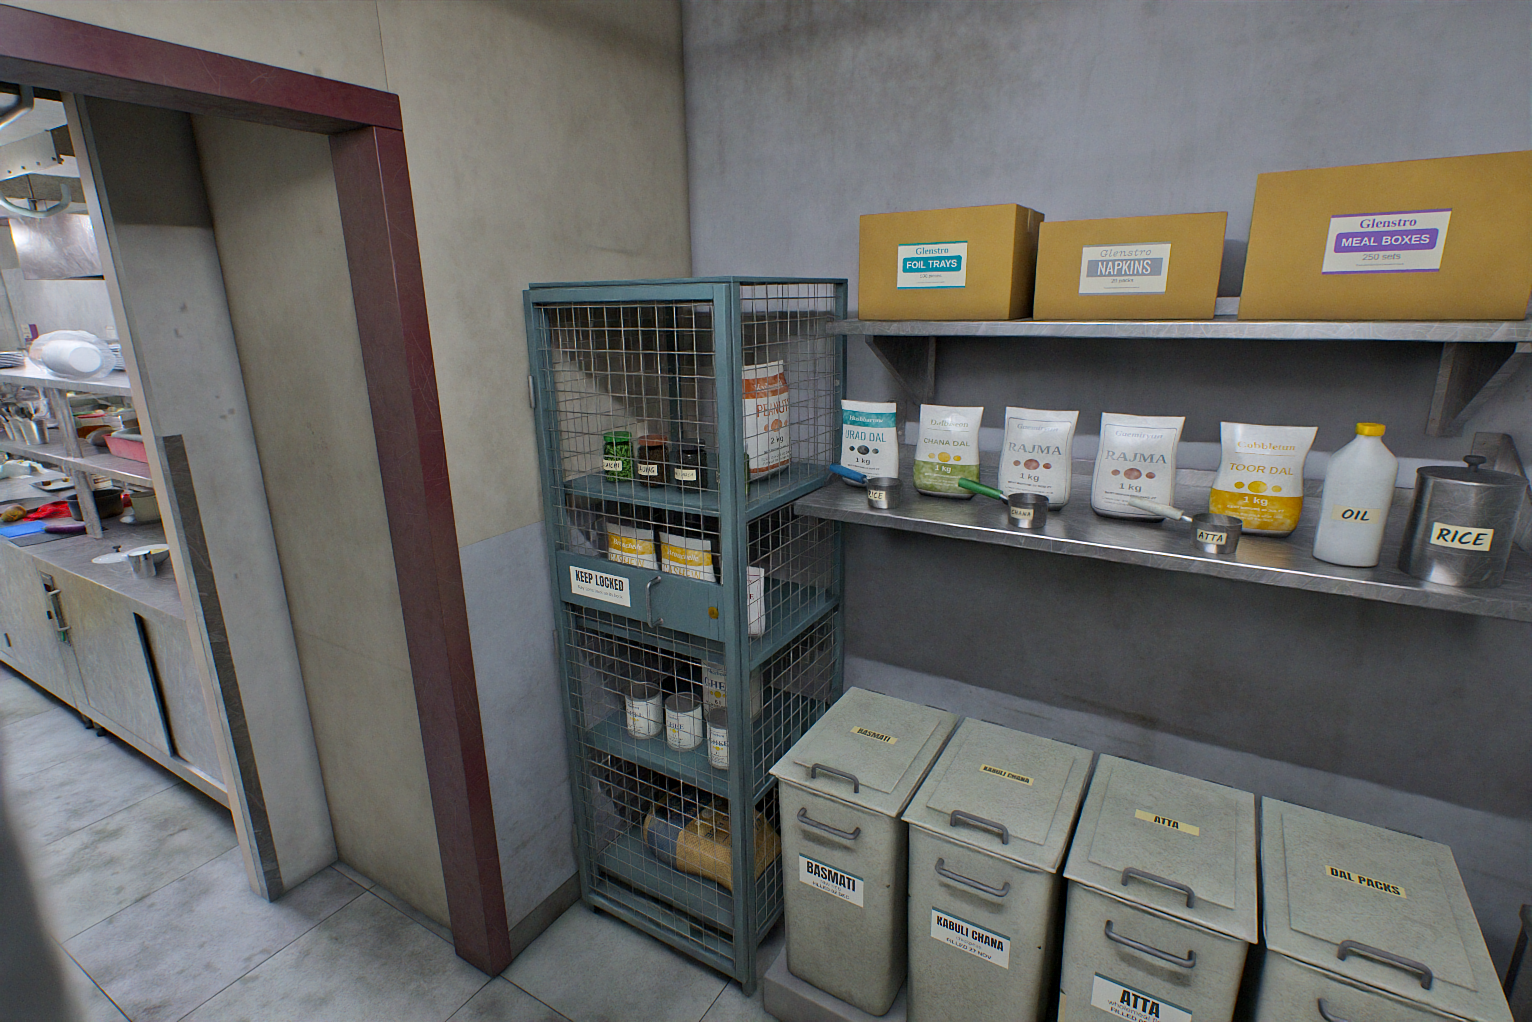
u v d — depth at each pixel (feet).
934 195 6.702
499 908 6.921
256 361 6.874
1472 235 4.082
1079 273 5.176
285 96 4.585
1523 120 4.744
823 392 7.730
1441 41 4.849
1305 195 4.427
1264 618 6.140
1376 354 5.384
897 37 6.550
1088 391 6.427
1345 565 4.323
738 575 5.688
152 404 6.555
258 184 6.197
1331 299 4.472
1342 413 5.565
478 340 6.002
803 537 8.269
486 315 6.037
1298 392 5.672
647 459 5.826
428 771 6.688
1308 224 4.450
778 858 7.672
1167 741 6.769
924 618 7.737
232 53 4.347
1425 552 4.078
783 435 6.682
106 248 6.284
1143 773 5.857
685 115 7.801
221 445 7.003
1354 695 5.942
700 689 8.108
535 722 7.049
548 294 5.904
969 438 5.713
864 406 6.138
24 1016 0.277
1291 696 6.172
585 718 7.635
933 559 7.531
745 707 5.999
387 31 5.087
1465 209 4.074
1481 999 3.959
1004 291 5.405
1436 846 5.040
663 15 7.339
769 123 7.345
